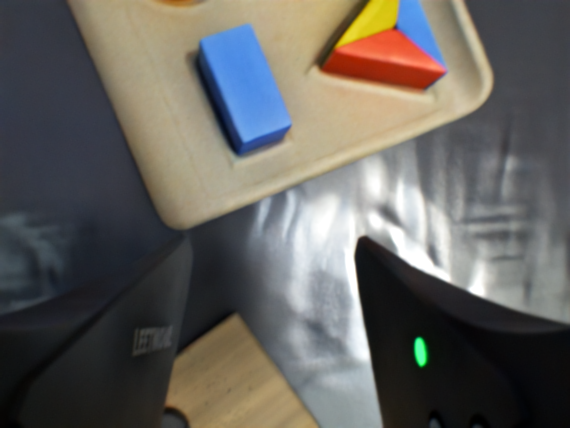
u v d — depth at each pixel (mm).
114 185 240
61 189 237
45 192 236
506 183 265
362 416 250
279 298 248
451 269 259
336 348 250
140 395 101
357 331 252
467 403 70
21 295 233
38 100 237
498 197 264
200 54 215
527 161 267
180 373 232
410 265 109
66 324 67
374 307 124
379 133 244
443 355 78
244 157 229
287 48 239
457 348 73
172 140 224
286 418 237
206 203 224
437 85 253
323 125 239
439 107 252
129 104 226
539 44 271
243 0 237
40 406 59
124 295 88
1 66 236
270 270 248
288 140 233
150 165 227
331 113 241
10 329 54
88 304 81
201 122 228
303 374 247
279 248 249
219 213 226
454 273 259
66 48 240
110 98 233
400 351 102
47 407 61
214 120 228
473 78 248
